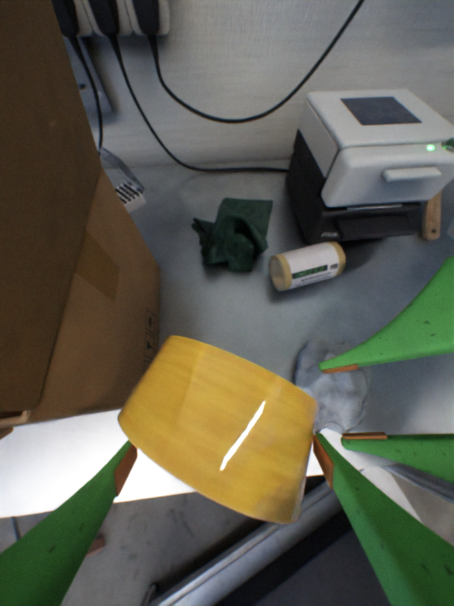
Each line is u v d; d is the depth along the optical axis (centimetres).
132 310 23.6
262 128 50.1
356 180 28.6
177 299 35.4
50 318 11.5
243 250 34.4
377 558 5.3
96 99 37.3
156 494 23.4
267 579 65.3
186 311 34.4
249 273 38.1
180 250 40.7
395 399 28.2
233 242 34.0
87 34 31.8
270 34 36.9
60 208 12.7
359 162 26.5
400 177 26.8
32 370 9.9
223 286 36.7
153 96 42.9
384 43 39.3
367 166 26.9
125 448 8.4
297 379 27.9
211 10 34.0
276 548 72.2
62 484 23.8
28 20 10.1
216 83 42.0
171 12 33.8
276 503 6.6
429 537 5.1
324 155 31.6
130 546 82.4
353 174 27.7
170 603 67.0
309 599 60.5
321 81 43.4
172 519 86.1
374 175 28.2
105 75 39.4
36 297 10.3
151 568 79.6
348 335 32.5
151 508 87.7
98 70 38.8
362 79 43.8
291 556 68.8
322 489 80.6
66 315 13.4
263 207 41.0
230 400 7.3
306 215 39.7
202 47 37.5
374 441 7.3
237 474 6.3
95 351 15.8
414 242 42.0
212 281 37.2
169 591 69.9
